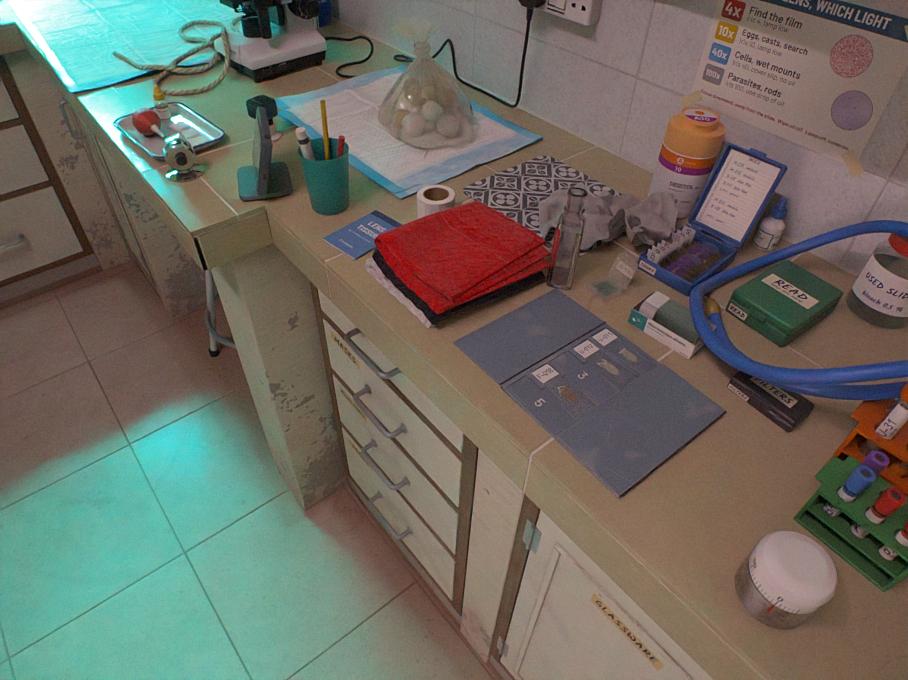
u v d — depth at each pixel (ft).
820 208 2.694
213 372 6.027
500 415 2.061
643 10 2.949
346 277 2.591
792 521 1.783
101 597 4.374
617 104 3.320
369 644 4.192
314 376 4.051
